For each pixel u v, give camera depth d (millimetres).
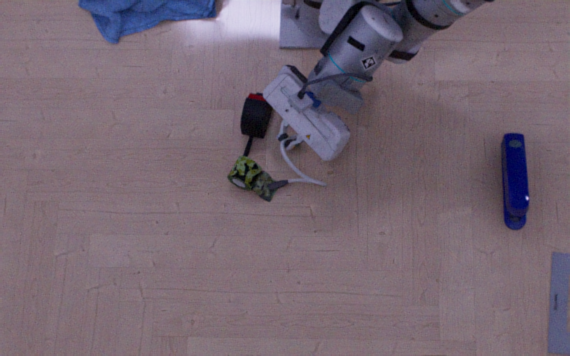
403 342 2525
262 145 2699
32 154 2711
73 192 2674
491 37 2777
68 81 2774
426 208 2631
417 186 2650
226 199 2655
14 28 2830
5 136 2729
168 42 2802
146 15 2825
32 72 2786
